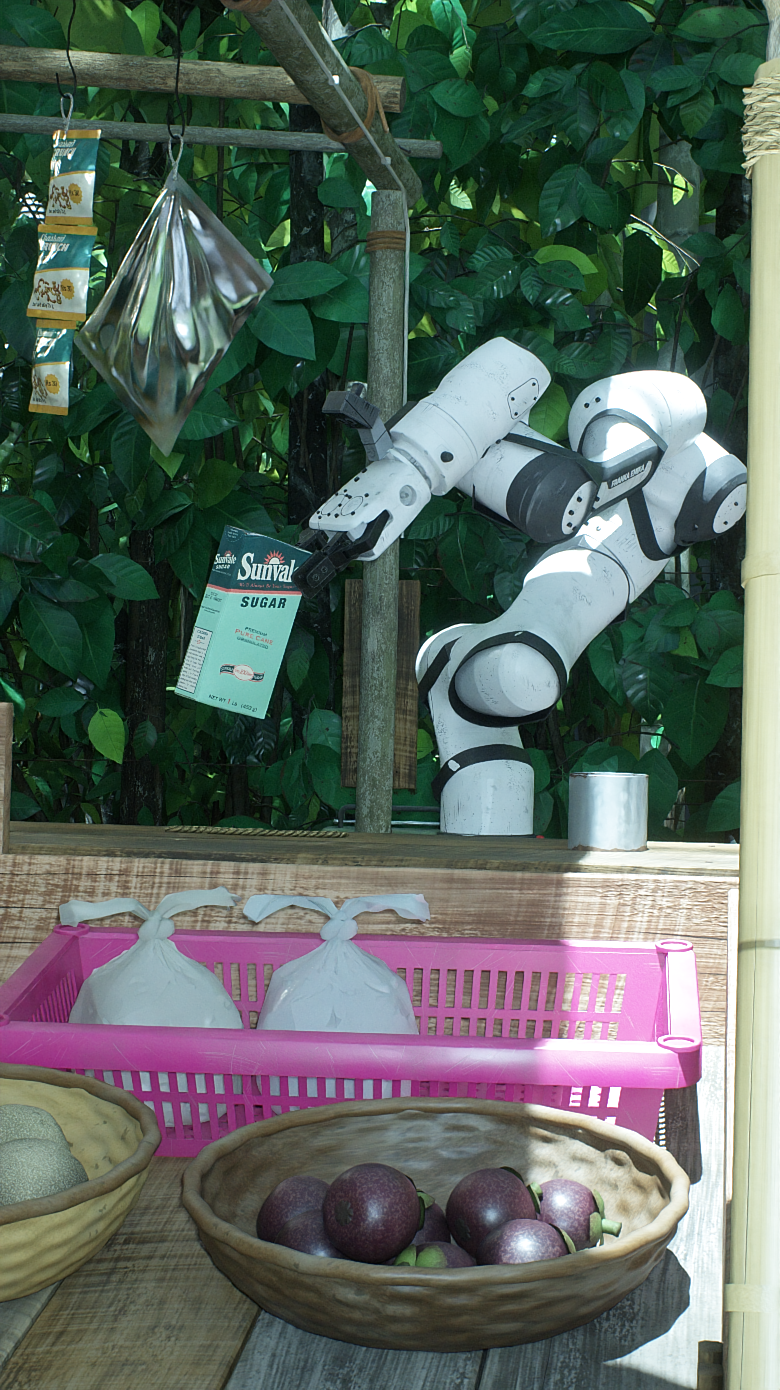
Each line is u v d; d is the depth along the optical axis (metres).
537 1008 1.934
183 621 6.592
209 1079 1.724
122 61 3.226
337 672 5.985
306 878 2.054
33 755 5.420
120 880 2.075
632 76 4.485
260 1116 1.825
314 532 2.526
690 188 5.806
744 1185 0.749
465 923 2.037
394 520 2.486
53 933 1.967
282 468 12.700
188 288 2.524
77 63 3.233
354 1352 1.421
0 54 3.248
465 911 2.037
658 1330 1.453
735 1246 0.748
